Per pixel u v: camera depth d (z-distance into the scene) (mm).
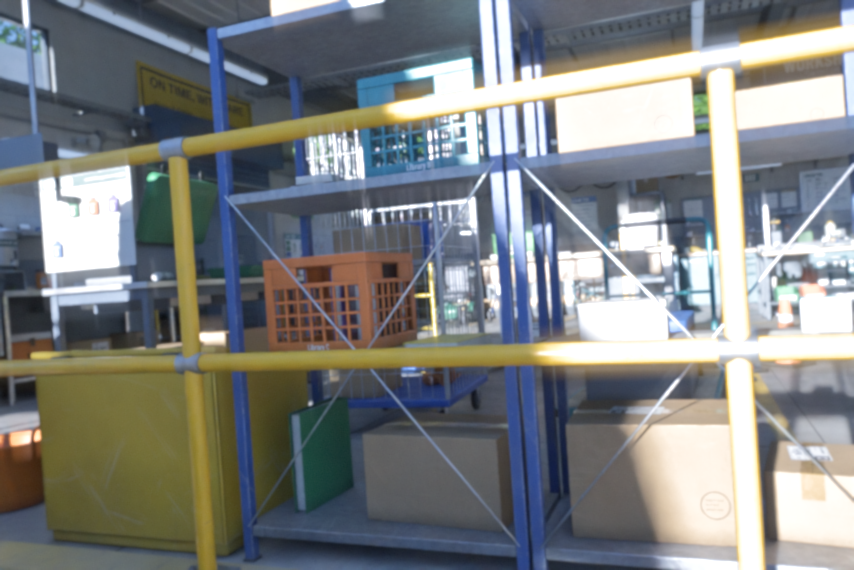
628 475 1655
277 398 2259
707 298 10533
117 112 7166
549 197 2035
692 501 1609
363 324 1885
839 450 1736
